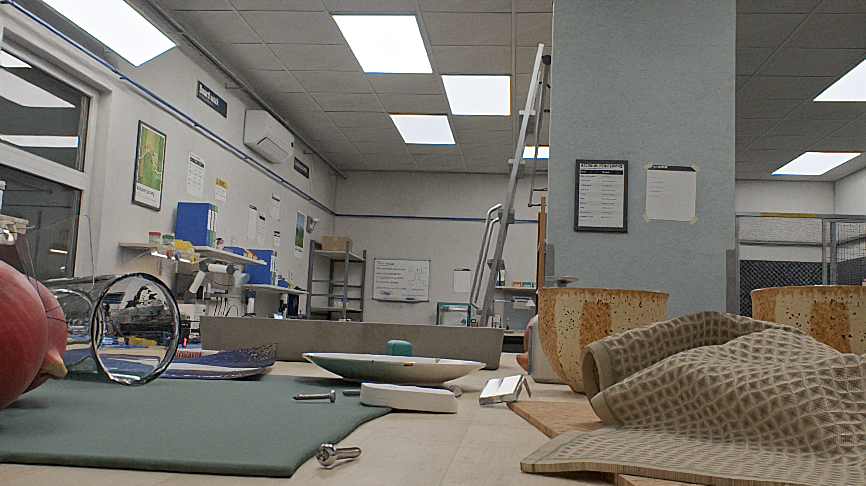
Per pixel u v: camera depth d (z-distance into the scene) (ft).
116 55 14.957
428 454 1.075
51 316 1.427
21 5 12.502
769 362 1.230
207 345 3.410
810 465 0.965
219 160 20.860
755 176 31.960
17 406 1.375
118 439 1.043
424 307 33.165
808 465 0.964
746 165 30.030
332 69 20.770
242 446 1.010
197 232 18.050
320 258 31.886
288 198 27.198
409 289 33.266
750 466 0.936
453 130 26.559
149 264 17.087
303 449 1.006
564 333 2.194
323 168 31.904
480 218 33.204
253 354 2.975
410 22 17.233
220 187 20.961
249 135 22.577
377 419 1.450
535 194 33.282
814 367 1.083
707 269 11.315
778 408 1.067
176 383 1.981
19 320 1.054
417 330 3.387
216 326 3.408
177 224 18.122
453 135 27.100
